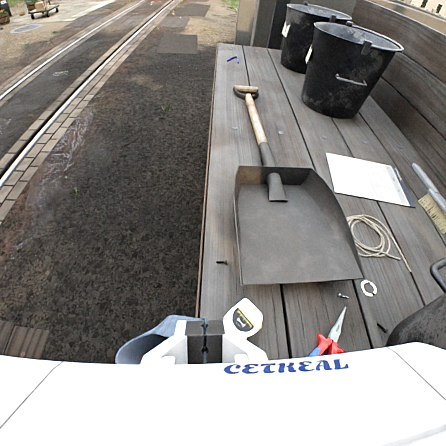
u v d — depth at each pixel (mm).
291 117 1051
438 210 742
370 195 765
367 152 938
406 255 633
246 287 541
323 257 554
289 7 1219
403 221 714
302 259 546
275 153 867
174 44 3980
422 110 963
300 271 521
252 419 57
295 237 596
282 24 1593
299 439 50
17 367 68
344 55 863
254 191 723
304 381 70
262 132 873
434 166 906
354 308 528
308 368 75
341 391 65
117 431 51
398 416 53
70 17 5309
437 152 890
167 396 64
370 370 72
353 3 1580
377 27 1238
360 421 54
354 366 75
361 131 1043
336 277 515
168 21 5156
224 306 510
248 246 563
